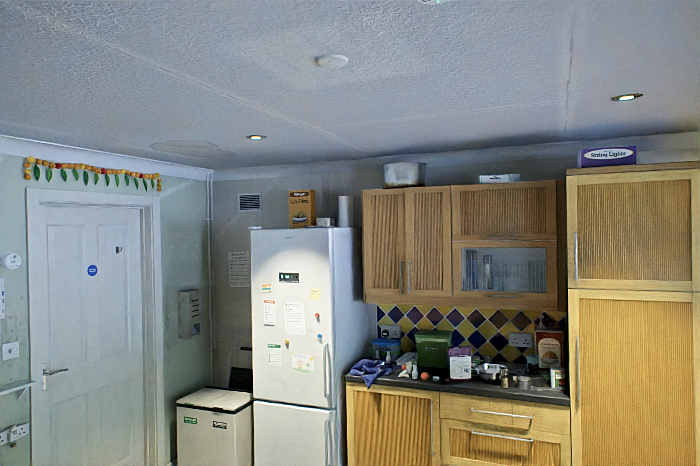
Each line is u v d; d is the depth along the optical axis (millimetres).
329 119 2353
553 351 3106
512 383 2927
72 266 3151
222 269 4253
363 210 3322
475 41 1408
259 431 3318
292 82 1758
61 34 1313
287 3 1151
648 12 1250
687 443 2469
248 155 3415
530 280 3283
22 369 2758
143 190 3567
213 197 4276
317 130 2606
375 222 3290
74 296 3161
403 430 3024
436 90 1897
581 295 2630
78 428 3180
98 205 3289
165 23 1250
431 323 3552
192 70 1611
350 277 3389
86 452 3240
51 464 3014
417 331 3592
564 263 2867
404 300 3243
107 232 3396
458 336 3479
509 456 2790
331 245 3114
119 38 1342
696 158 2939
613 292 2573
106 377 3371
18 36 1324
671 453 2494
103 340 3361
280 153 3353
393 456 3052
